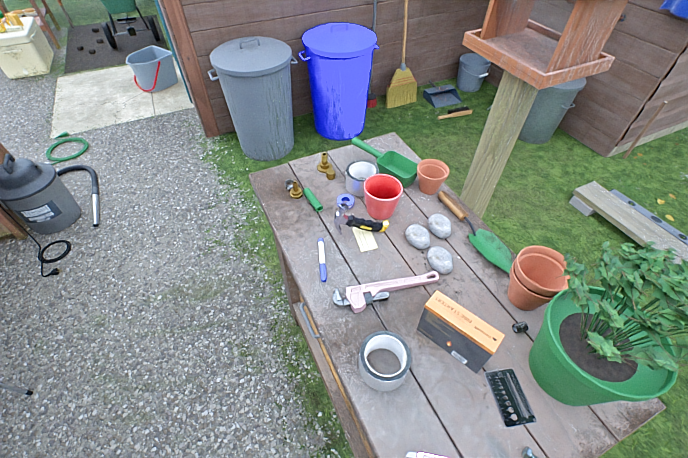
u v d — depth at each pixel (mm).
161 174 2456
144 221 2165
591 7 877
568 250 2030
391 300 849
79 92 3199
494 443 653
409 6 2720
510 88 1176
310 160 1201
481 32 1155
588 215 2209
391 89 2949
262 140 2407
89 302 1798
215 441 1396
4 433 1410
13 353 1623
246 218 2186
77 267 1939
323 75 2336
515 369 742
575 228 2145
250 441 1396
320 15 2478
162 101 3102
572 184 2409
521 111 1222
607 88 2434
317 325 808
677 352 480
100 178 2426
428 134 2790
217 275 1909
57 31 4135
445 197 1044
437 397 705
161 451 1372
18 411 1463
